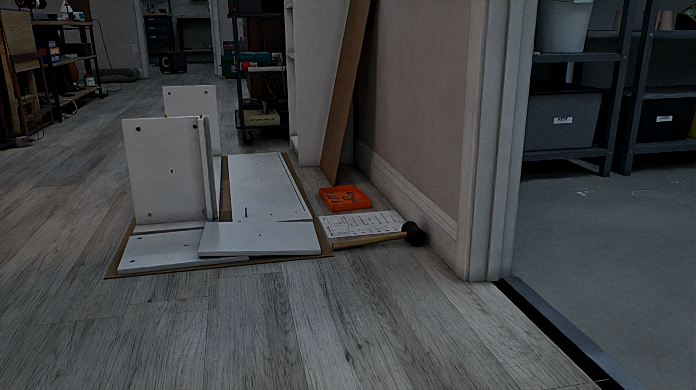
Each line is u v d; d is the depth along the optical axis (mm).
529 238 1716
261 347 1146
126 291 1394
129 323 1243
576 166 2574
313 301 1336
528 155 2275
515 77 1262
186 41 10103
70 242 1714
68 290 1401
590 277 1450
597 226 1813
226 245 1580
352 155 2645
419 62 1678
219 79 6906
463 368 1071
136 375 1058
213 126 2710
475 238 1390
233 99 5017
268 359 1105
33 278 1470
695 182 2302
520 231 1775
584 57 2190
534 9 1231
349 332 1200
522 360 1095
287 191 2156
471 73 1285
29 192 2237
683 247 1638
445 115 1503
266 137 3300
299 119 2530
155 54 9976
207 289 1401
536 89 2295
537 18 2331
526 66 1271
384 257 1585
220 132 3467
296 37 2411
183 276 1475
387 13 1974
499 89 1274
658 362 1085
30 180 2412
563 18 2241
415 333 1194
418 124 1731
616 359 1096
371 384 1026
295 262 1556
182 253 1576
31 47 3537
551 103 2267
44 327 1229
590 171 2486
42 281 1452
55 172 2542
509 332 1195
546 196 2132
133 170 1744
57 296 1371
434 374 1053
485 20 1222
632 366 1073
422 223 1721
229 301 1339
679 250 1617
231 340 1173
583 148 2377
